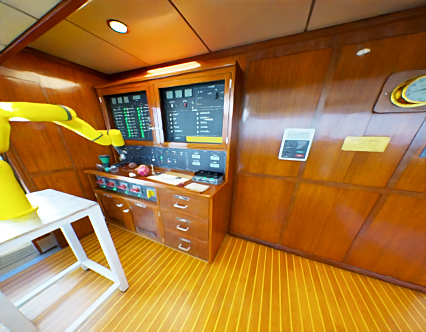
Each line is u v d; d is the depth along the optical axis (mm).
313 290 962
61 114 607
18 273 1043
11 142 919
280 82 856
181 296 914
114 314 818
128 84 1101
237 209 1323
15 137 932
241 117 1013
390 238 924
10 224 514
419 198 798
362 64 703
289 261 1178
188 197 900
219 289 958
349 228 1000
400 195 826
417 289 962
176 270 1085
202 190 863
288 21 671
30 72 939
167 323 784
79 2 453
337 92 774
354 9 602
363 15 631
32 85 956
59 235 1233
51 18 509
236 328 768
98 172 1189
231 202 1322
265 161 1062
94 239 1383
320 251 1148
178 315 819
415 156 745
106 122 1362
